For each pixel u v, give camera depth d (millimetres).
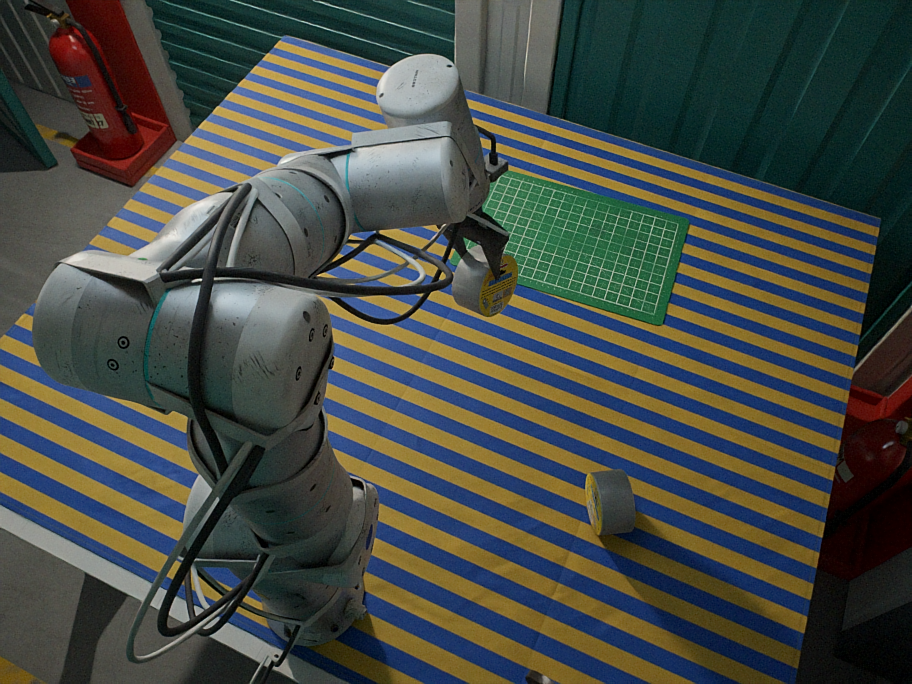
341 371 1374
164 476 1258
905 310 1909
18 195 2608
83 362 472
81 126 2801
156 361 462
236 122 1731
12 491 1239
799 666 1815
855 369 2137
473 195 931
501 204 1602
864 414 2149
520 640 1126
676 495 1255
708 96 1675
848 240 1567
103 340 465
